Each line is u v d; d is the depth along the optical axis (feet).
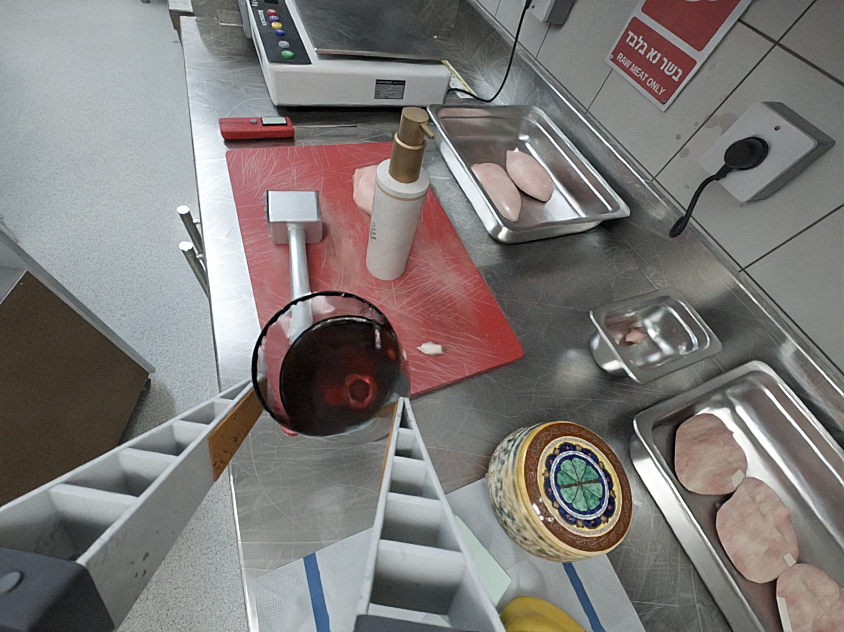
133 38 7.225
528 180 2.060
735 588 0.979
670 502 1.178
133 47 7.055
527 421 1.342
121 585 0.284
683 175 1.766
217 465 0.404
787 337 1.446
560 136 2.184
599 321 1.410
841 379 1.389
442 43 3.076
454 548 0.313
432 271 1.579
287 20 2.093
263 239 1.478
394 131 2.190
